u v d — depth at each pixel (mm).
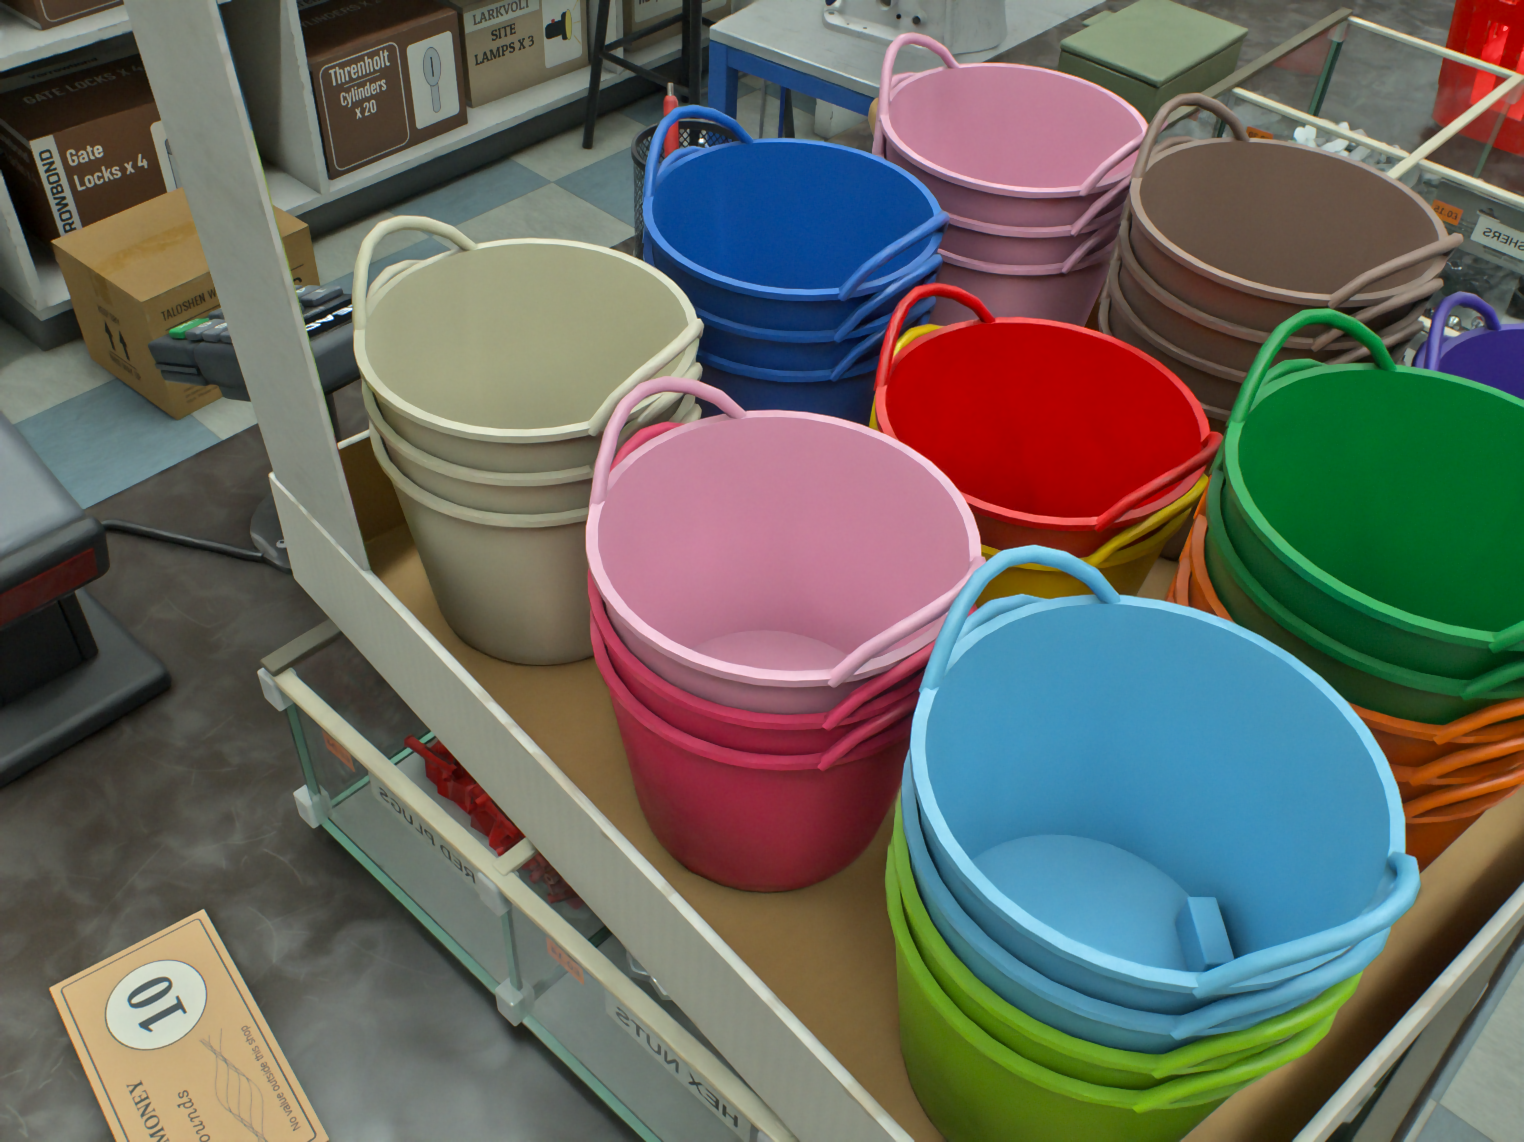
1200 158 636
